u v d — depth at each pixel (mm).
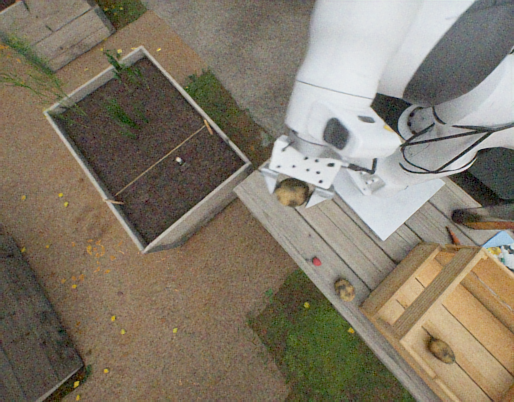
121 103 1152
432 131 334
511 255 511
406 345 356
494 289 435
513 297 408
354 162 558
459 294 507
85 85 1128
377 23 127
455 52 155
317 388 1127
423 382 476
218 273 1275
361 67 147
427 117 1138
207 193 1020
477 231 548
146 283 1274
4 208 1412
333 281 531
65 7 1432
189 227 1124
